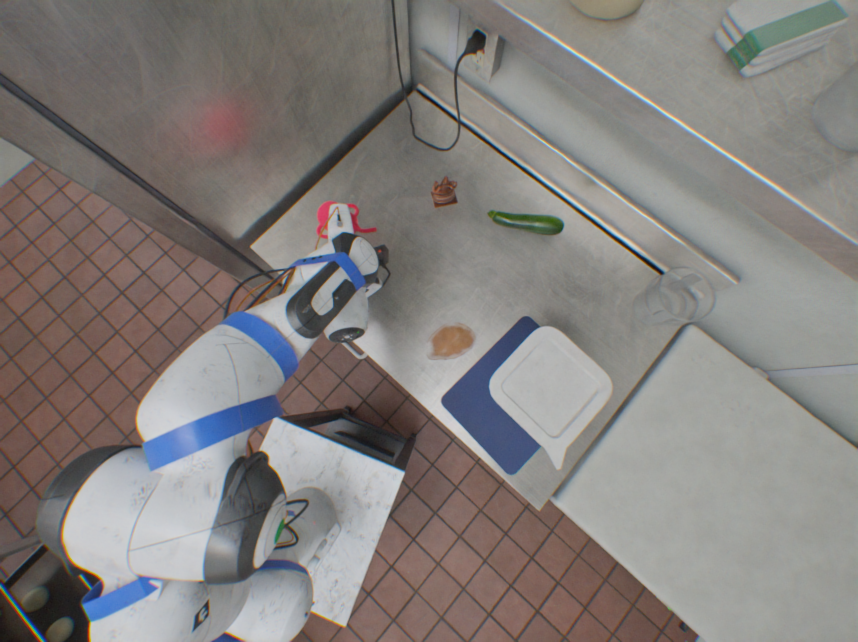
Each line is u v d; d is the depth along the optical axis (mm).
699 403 884
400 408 1736
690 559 814
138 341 1816
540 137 886
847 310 705
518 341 886
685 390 890
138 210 670
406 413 1731
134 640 316
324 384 1763
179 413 318
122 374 1783
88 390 1769
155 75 549
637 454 861
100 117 531
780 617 789
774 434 867
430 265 932
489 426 846
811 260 679
